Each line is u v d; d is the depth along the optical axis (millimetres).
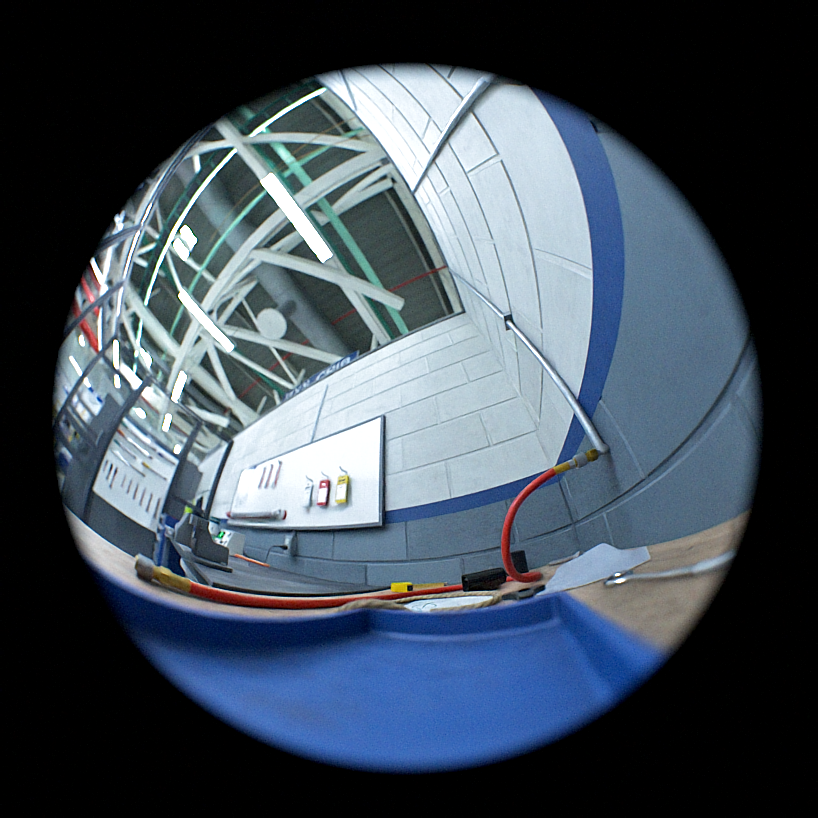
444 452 900
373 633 140
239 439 2419
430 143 224
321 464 1189
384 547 754
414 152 336
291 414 1873
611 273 127
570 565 232
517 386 875
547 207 151
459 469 821
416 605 297
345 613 138
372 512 851
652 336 108
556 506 560
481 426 888
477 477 766
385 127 265
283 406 2114
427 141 222
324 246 1394
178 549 445
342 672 59
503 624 109
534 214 189
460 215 473
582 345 272
